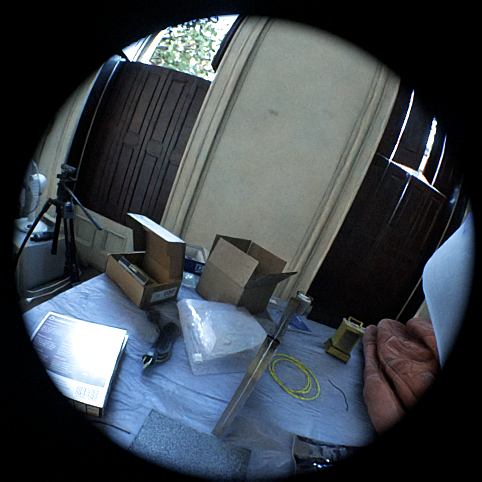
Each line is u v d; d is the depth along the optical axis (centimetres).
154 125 130.9
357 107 102.9
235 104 107.3
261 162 113.1
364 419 46.9
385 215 134.0
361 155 107.2
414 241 135.3
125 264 63.5
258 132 109.8
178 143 132.7
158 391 36.0
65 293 47.9
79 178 137.1
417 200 129.3
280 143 110.3
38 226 107.8
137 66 122.1
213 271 72.6
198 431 31.1
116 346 34.1
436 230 132.7
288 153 111.1
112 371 29.5
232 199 118.5
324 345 78.2
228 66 101.8
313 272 122.7
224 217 121.0
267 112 107.2
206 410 36.4
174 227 121.8
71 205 84.8
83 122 117.9
